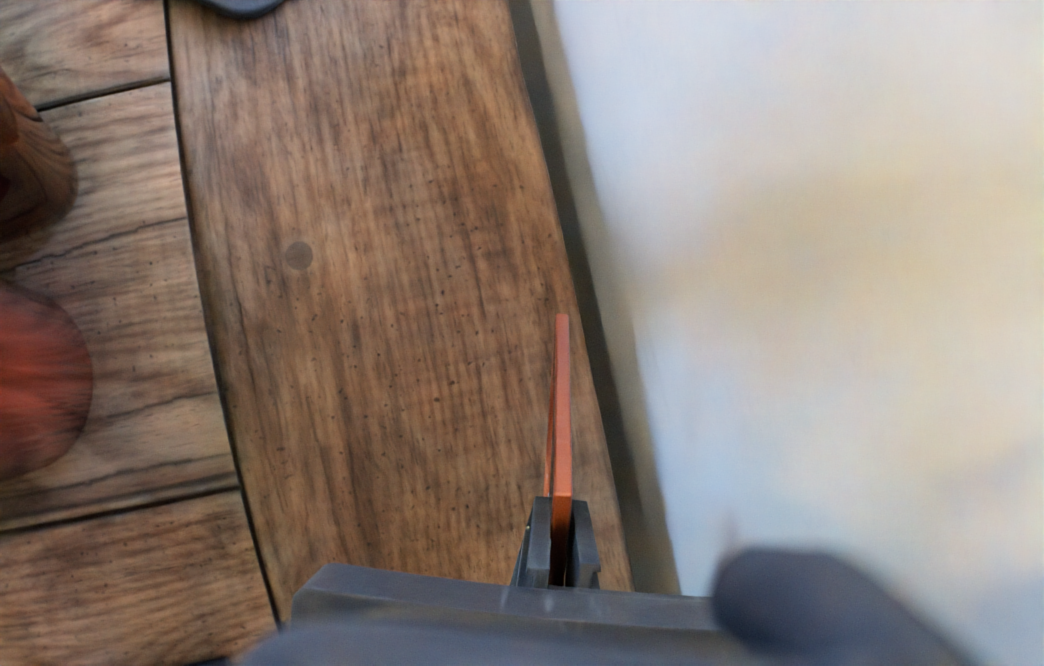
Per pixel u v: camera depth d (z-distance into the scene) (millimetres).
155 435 332
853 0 205
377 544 354
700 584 375
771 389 290
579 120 408
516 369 377
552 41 419
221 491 342
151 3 343
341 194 362
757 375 297
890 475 231
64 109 329
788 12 234
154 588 326
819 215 244
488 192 379
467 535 365
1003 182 170
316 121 361
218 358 346
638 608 153
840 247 237
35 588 310
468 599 150
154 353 334
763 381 294
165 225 340
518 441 374
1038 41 149
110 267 332
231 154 350
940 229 195
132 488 327
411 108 373
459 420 368
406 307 366
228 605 334
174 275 339
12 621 305
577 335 385
